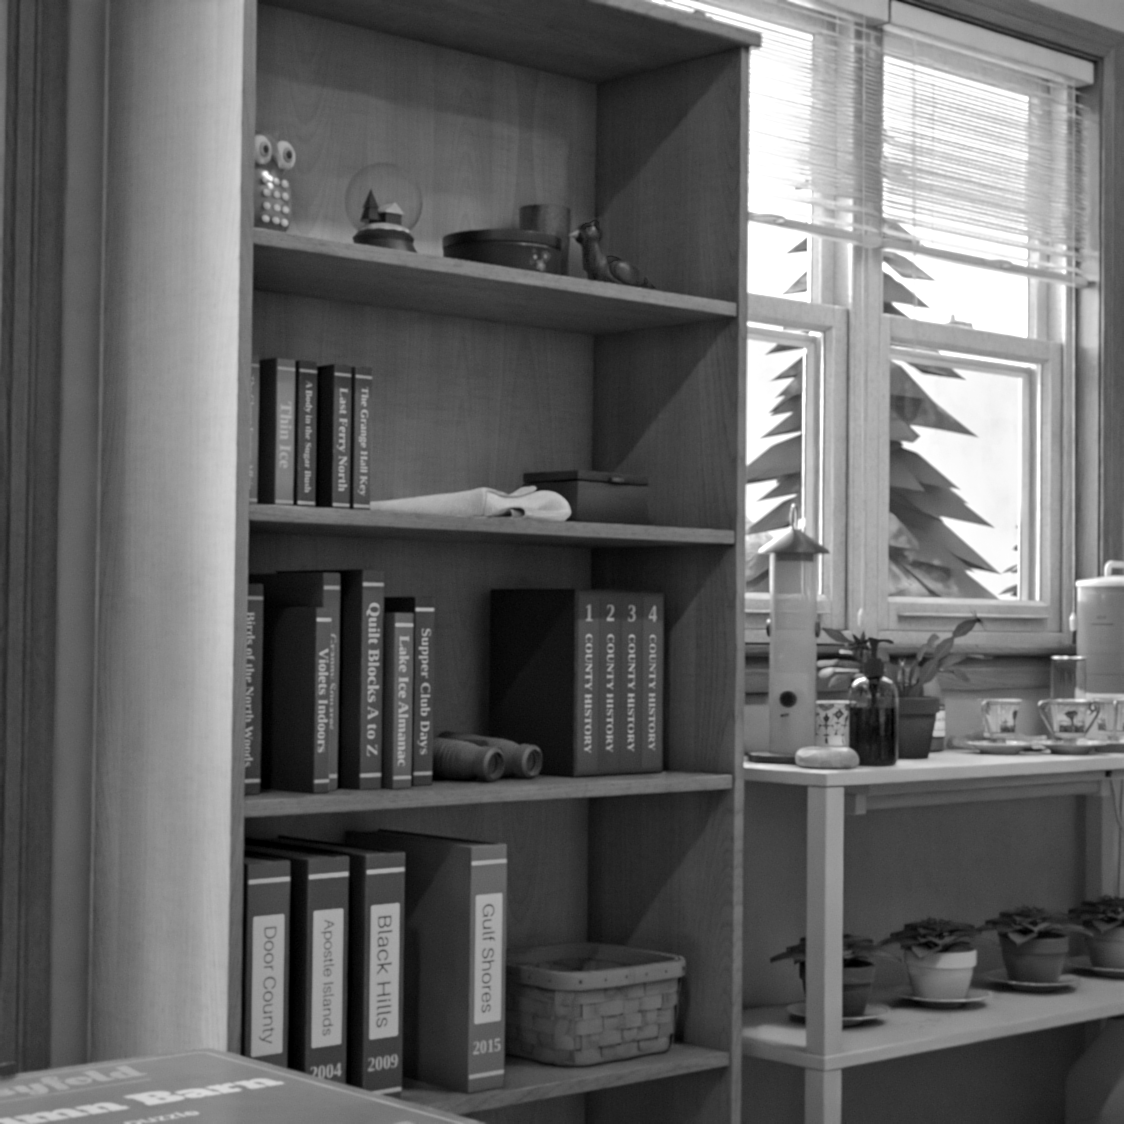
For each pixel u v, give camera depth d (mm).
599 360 3070
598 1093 3029
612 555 3039
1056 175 3945
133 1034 2462
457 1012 2590
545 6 2708
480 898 2587
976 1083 3698
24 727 2503
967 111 3758
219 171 2382
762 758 3096
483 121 2951
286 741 2496
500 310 2844
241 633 2343
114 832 2505
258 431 2543
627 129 3041
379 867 2487
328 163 2776
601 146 3080
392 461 2839
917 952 3270
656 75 3001
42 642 2517
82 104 2578
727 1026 2851
